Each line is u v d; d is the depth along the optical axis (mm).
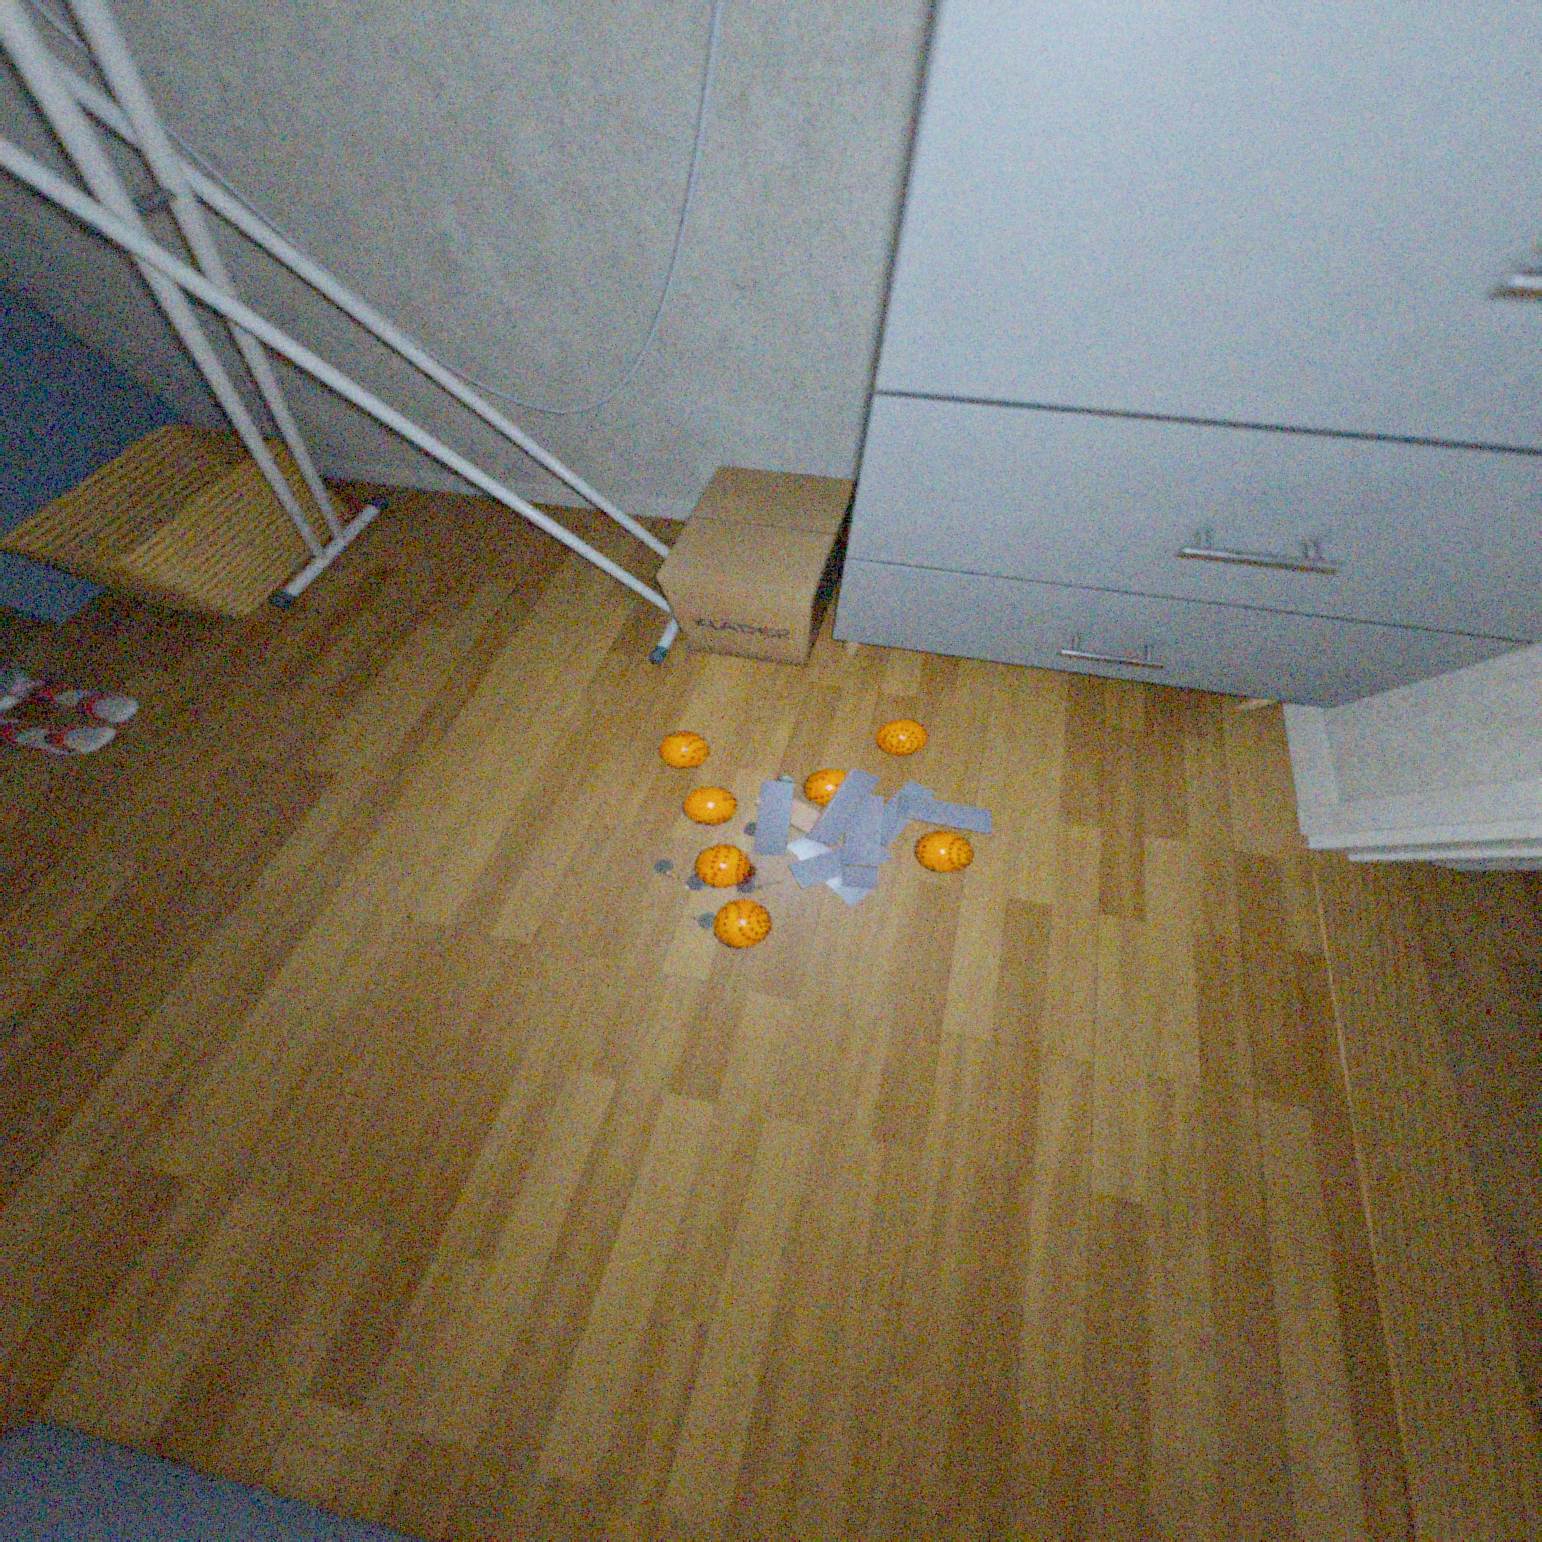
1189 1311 456
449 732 740
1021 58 196
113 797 701
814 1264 474
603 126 443
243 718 756
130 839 673
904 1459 419
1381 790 582
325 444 921
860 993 577
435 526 940
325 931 616
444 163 489
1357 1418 426
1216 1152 507
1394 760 578
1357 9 173
